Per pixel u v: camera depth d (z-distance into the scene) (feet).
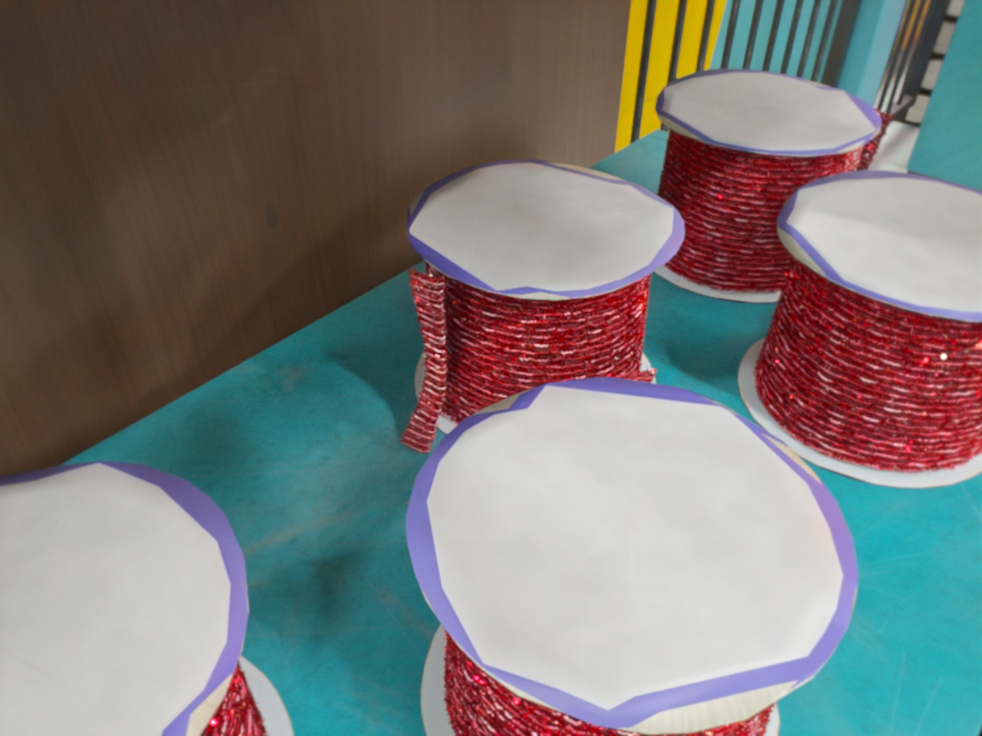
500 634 0.758
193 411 1.497
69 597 0.783
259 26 1.571
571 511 0.869
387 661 1.108
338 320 1.719
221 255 1.728
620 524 0.855
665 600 0.784
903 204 1.404
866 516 1.310
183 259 1.661
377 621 1.157
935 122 5.002
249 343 1.892
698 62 3.439
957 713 1.056
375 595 1.190
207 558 0.818
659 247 1.289
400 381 1.565
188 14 1.456
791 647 0.747
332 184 1.881
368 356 1.625
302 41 1.659
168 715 0.697
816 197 1.433
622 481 0.902
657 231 1.333
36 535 0.843
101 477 0.908
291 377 1.573
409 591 1.196
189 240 1.653
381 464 1.394
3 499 0.888
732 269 1.776
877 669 1.103
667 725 0.698
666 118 1.715
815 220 1.370
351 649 1.122
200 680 0.721
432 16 1.899
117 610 0.772
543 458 0.930
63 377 1.568
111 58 1.386
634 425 0.975
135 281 1.598
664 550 0.829
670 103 1.772
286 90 1.679
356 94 1.824
